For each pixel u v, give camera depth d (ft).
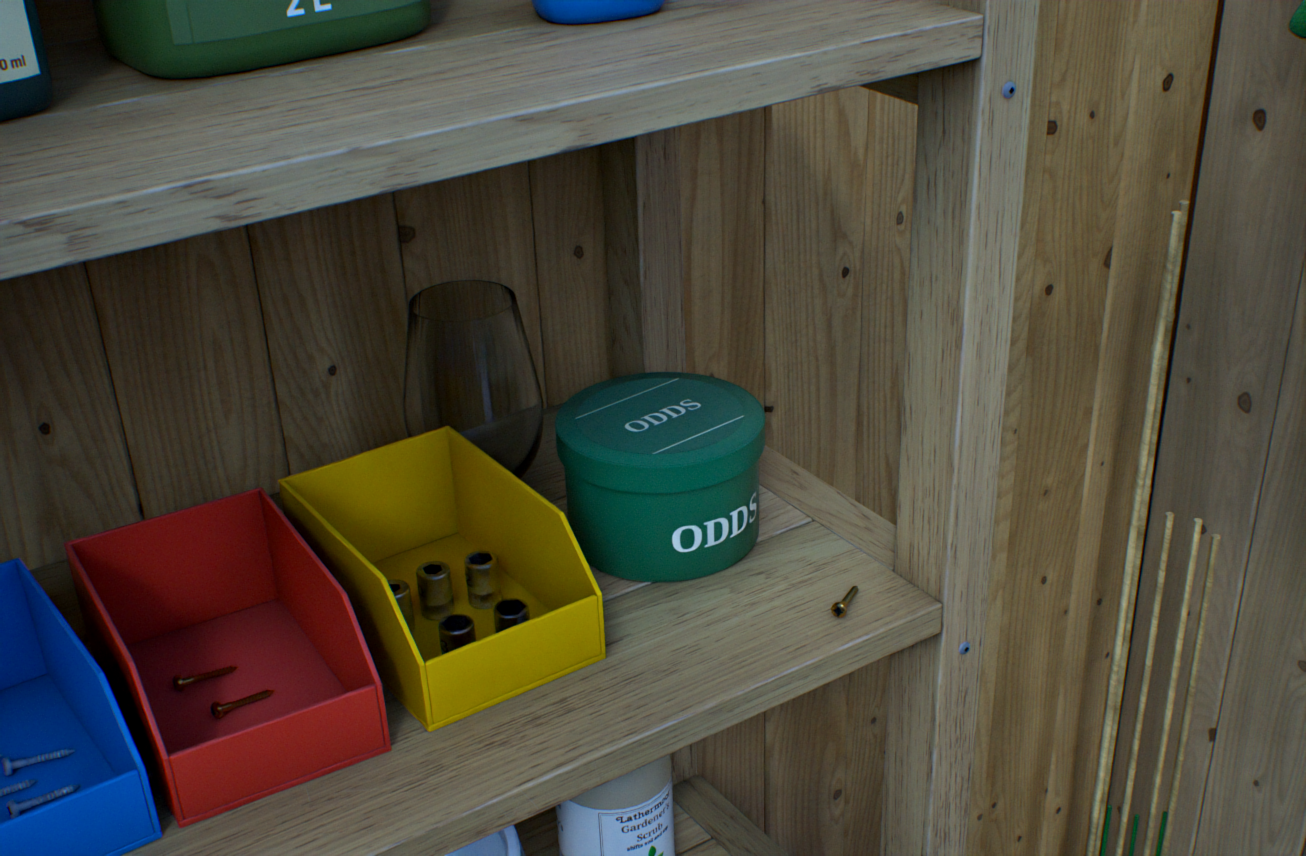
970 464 2.875
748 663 2.858
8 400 3.041
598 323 3.758
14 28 2.030
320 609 2.780
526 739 2.687
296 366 3.357
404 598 2.891
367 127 2.018
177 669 2.866
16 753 2.670
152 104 2.136
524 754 2.652
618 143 3.474
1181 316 5.015
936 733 3.170
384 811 2.538
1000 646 5.260
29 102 2.080
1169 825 5.416
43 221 1.777
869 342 4.302
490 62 2.277
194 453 3.308
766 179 3.875
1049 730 5.632
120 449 3.211
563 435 3.057
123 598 2.886
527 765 2.628
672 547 3.049
